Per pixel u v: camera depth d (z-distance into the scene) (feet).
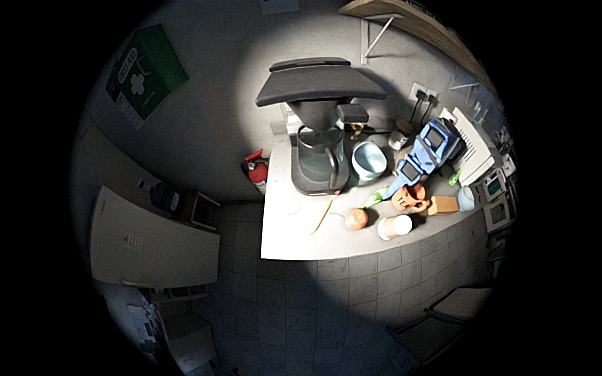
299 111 0.608
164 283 1.386
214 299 3.051
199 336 1.477
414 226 0.925
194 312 2.637
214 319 2.562
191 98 1.140
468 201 0.571
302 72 0.576
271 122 1.715
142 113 0.712
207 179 3.195
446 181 0.990
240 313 2.769
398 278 2.513
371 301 2.406
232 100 1.327
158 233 1.745
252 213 4.541
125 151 1.484
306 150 0.905
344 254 0.993
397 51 0.542
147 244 1.358
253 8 0.315
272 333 2.310
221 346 1.769
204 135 1.803
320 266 3.342
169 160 2.271
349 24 0.454
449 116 0.701
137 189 2.130
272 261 3.639
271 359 1.564
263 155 2.388
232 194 4.139
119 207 0.832
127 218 0.996
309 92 0.428
